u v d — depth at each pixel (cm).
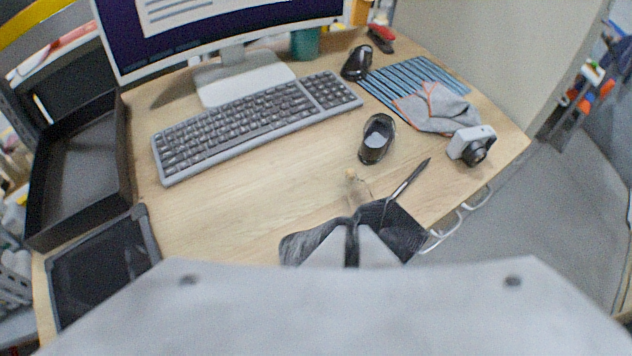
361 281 7.5
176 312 5.8
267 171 46.0
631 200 140.1
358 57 62.0
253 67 61.9
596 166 168.9
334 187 45.1
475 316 5.2
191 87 58.5
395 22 87.2
